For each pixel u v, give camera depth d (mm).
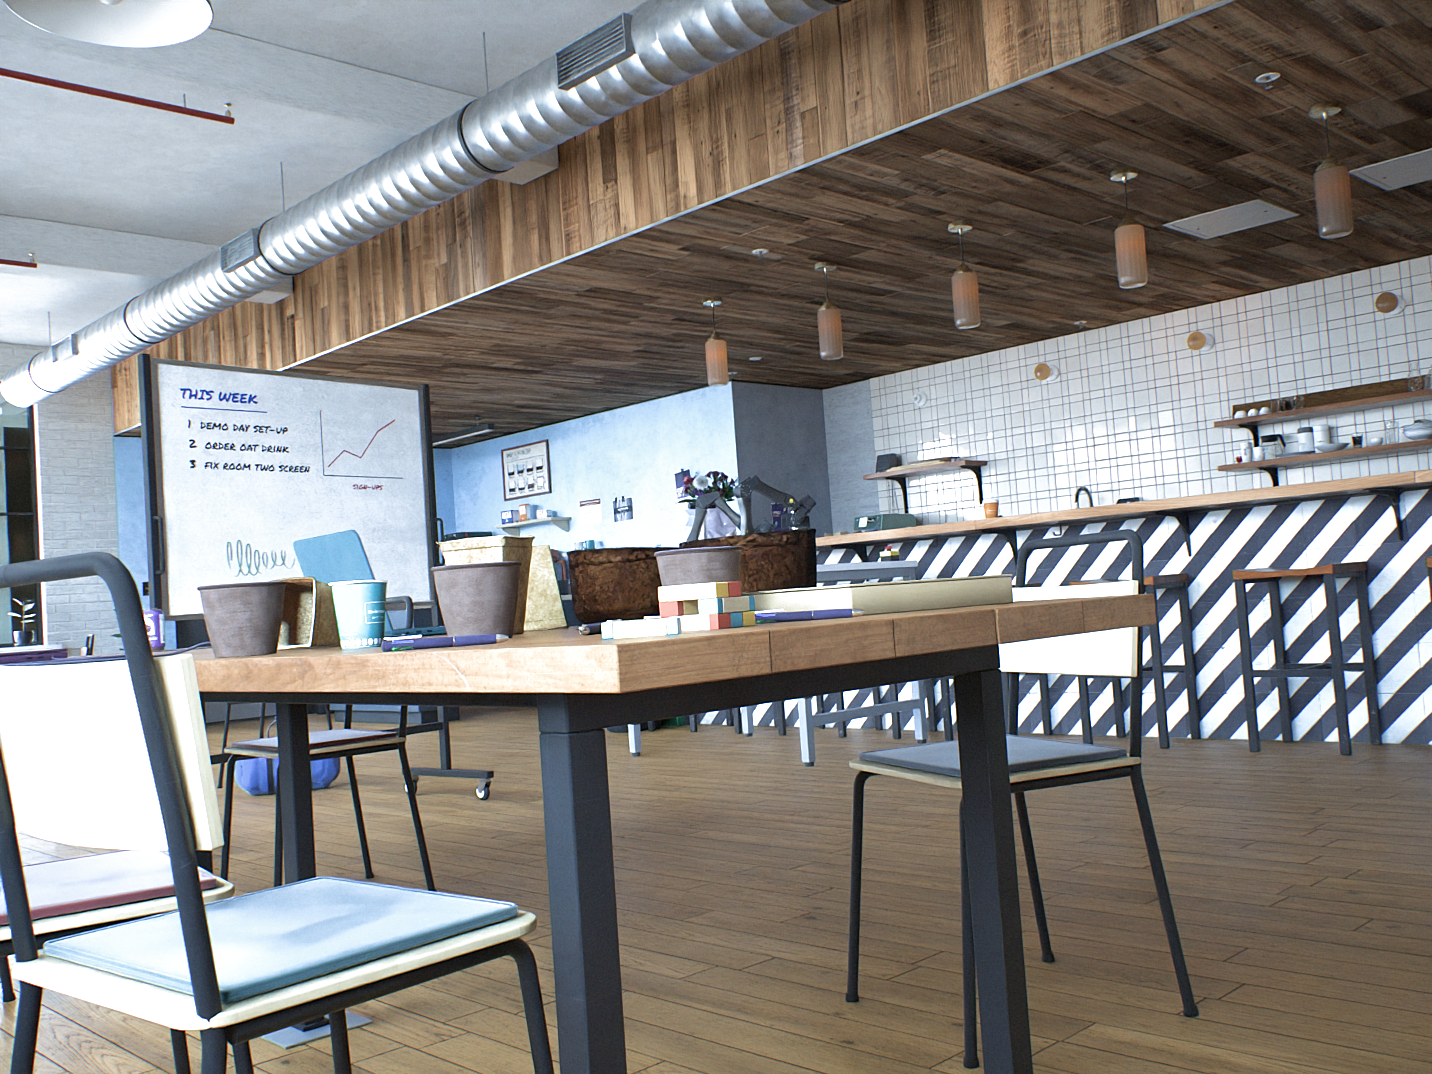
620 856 4076
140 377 4768
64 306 9484
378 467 5539
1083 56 4423
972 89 4752
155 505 4746
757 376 10328
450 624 1701
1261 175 5917
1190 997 2260
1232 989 2388
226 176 7032
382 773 6803
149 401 4762
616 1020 1318
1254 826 3857
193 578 4847
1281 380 8336
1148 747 5751
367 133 5869
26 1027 1342
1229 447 8587
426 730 5613
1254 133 5332
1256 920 2838
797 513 6432
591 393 10581
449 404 10652
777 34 4370
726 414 10426
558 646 1169
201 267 7281
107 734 1157
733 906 3305
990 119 4951
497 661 1235
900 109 4993
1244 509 5770
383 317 7785
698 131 5797
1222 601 5849
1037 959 2661
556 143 5229
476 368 9166
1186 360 8791
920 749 2467
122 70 5048
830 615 1549
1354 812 3963
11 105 5923
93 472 10868
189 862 1106
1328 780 4568
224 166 6880
